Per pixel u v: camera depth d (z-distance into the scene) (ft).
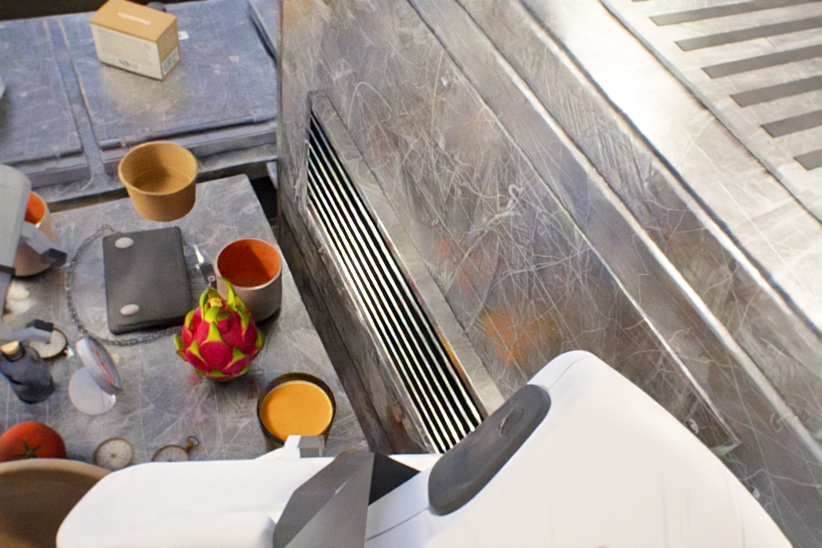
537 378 0.462
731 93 1.176
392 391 2.560
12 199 1.963
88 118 3.395
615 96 1.134
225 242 3.081
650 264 1.145
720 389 1.077
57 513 2.073
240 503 0.692
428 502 0.428
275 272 2.905
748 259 0.961
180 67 3.590
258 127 3.443
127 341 2.696
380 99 1.945
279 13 2.603
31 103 3.252
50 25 3.766
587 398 0.403
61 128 3.189
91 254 2.921
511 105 1.385
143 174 2.793
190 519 0.593
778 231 1.000
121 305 2.744
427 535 0.389
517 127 1.387
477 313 1.753
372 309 2.322
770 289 0.938
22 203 1.985
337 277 2.816
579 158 1.241
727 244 0.981
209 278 2.927
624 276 1.212
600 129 1.152
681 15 1.306
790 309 0.919
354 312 2.731
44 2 8.136
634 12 1.286
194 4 3.939
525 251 1.468
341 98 2.224
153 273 2.860
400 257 1.966
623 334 1.245
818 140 1.136
